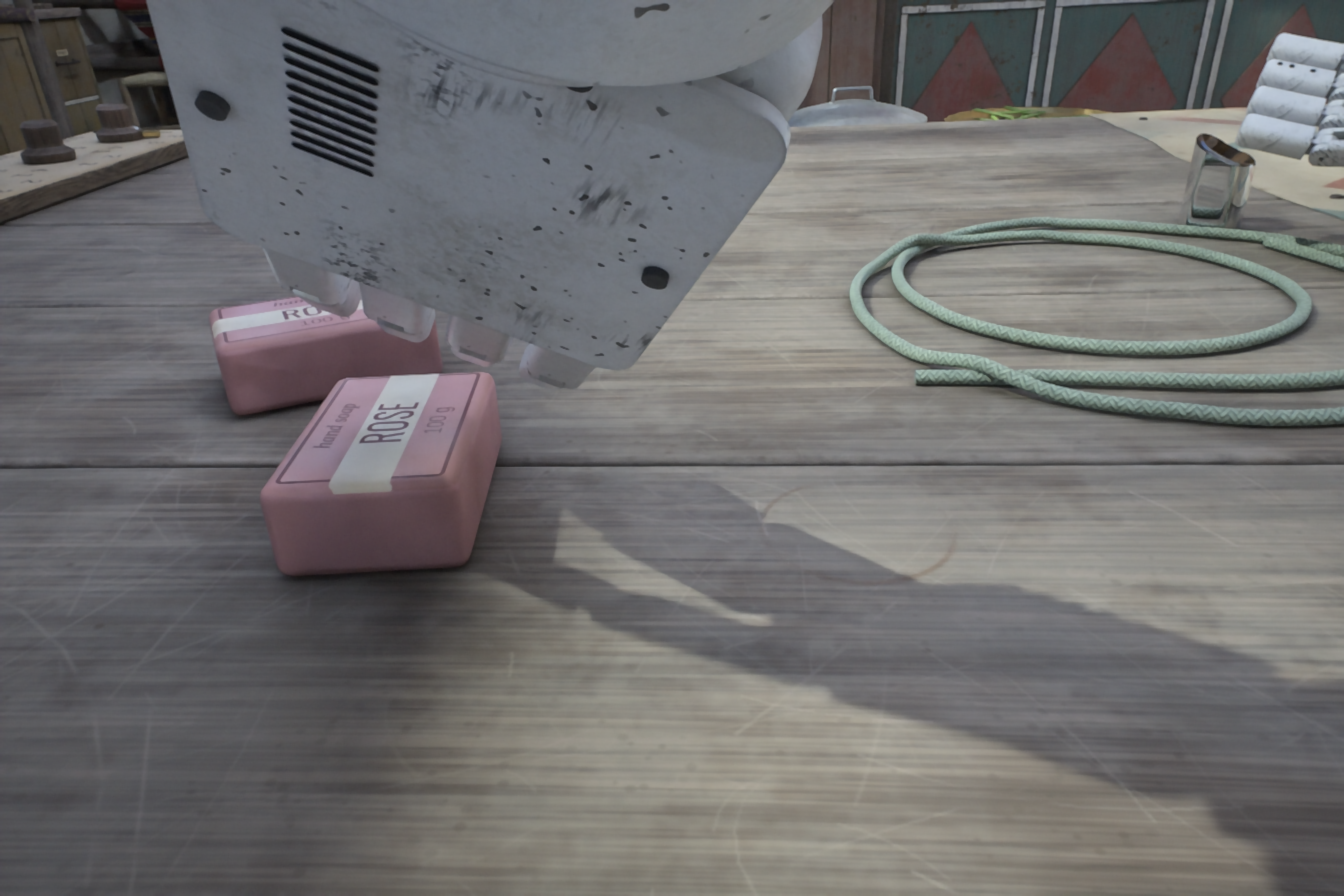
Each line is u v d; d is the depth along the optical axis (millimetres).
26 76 3895
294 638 239
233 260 553
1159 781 190
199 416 360
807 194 653
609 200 135
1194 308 426
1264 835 178
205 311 471
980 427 329
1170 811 183
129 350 426
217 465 328
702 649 230
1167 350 374
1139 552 260
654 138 120
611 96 115
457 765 199
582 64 85
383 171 141
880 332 402
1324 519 271
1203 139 516
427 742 206
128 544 282
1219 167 511
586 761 199
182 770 202
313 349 355
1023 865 174
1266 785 188
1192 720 204
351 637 239
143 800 195
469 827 185
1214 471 297
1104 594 244
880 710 209
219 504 301
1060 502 284
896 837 180
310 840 184
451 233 153
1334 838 177
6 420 363
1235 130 786
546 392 369
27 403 377
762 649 229
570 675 223
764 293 468
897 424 334
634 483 303
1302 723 203
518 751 202
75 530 290
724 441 327
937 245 523
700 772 195
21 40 3865
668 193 130
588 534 277
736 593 249
